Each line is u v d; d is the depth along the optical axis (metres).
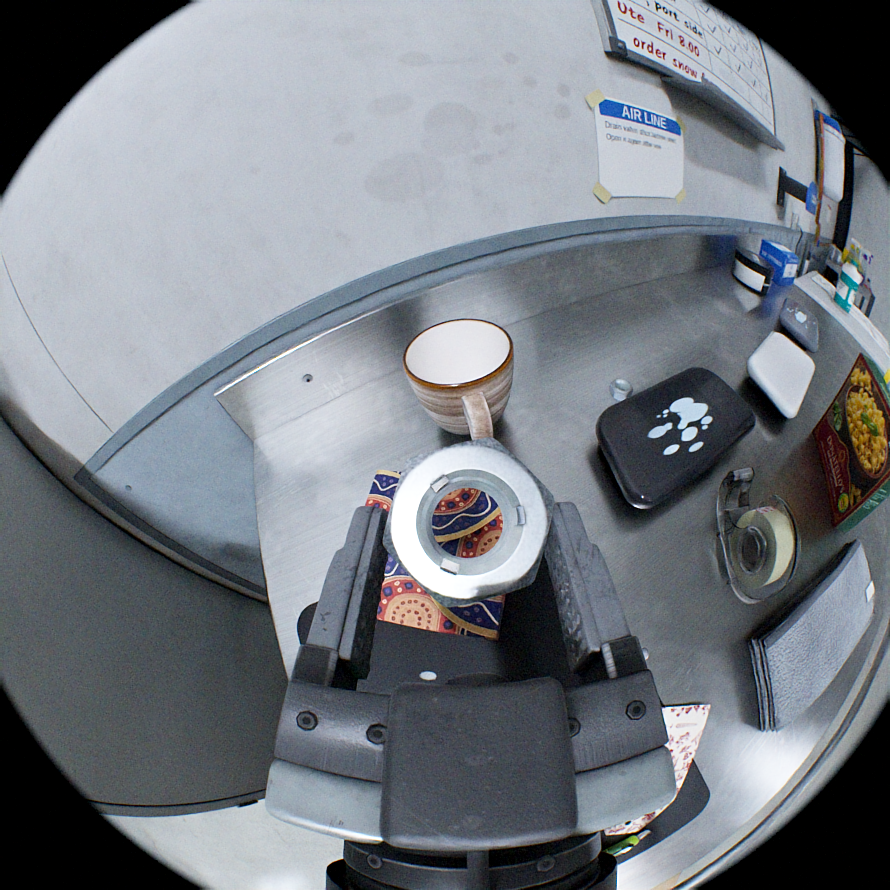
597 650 0.062
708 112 0.179
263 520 0.272
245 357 0.278
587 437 0.267
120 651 0.191
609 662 0.057
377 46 0.106
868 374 0.094
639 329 0.345
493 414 0.255
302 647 0.063
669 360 0.306
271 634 0.594
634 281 0.405
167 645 0.290
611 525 0.218
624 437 0.226
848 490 0.125
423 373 0.283
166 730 0.172
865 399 0.103
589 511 0.228
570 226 0.311
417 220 0.260
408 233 0.266
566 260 0.340
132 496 0.298
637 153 0.249
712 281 0.409
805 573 0.135
